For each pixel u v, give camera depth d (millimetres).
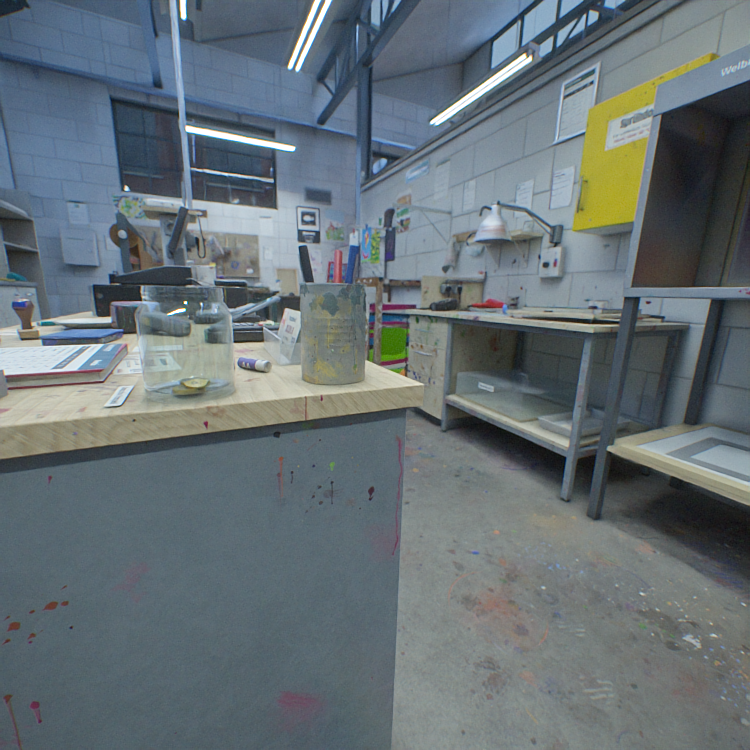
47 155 4756
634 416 1903
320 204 6359
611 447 1366
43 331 815
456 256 3079
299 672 435
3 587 289
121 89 4928
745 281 1318
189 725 387
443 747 709
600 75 1926
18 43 4437
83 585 314
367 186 4517
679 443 1367
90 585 316
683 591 1104
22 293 3284
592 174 1764
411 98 6653
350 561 433
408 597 1059
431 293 2637
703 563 1224
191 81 5232
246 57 5451
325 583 424
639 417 1882
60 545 300
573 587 1110
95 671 333
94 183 5016
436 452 2045
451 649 906
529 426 1773
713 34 1508
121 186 5234
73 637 319
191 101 5218
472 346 2340
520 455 2031
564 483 1568
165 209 1642
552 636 947
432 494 1611
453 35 5661
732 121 1304
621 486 1719
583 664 876
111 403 309
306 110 5950
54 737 330
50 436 273
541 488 1684
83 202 5006
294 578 404
